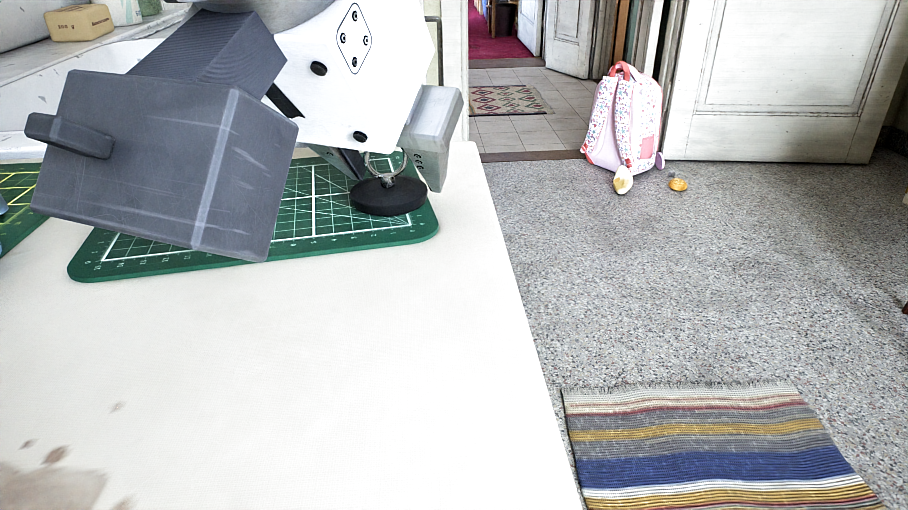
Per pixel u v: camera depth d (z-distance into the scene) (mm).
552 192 2374
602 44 3863
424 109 259
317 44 191
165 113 161
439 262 273
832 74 2390
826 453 1199
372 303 245
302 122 242
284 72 212
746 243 1979
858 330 1559
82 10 803
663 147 2620
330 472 171
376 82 221
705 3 2305
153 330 232
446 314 237
